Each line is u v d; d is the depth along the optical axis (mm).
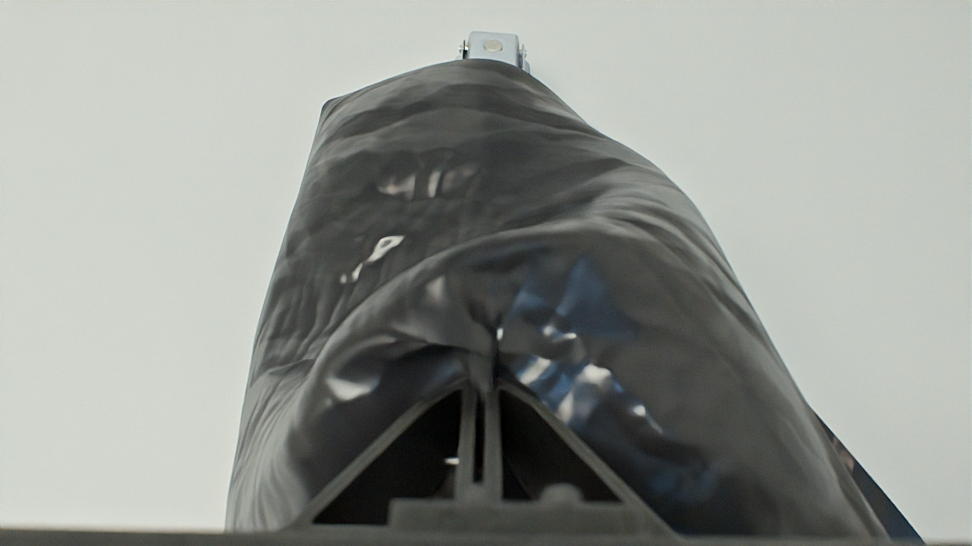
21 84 281
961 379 238
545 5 314
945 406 233
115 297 239
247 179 264
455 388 109
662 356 118
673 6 318
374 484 94
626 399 116
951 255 261
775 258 257
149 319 236
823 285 253
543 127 211
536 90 234
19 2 302
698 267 130
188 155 268
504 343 118
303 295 204
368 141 220
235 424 220
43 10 300
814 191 272
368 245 202
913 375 238
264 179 264
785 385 128
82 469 212
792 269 255
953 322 248
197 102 280
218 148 270
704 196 269
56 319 234
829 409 231
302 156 270
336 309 195
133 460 214
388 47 298
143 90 282
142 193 259
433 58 297
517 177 198
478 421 114
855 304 250
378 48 298
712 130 284
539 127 211
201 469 213
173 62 290
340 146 227
